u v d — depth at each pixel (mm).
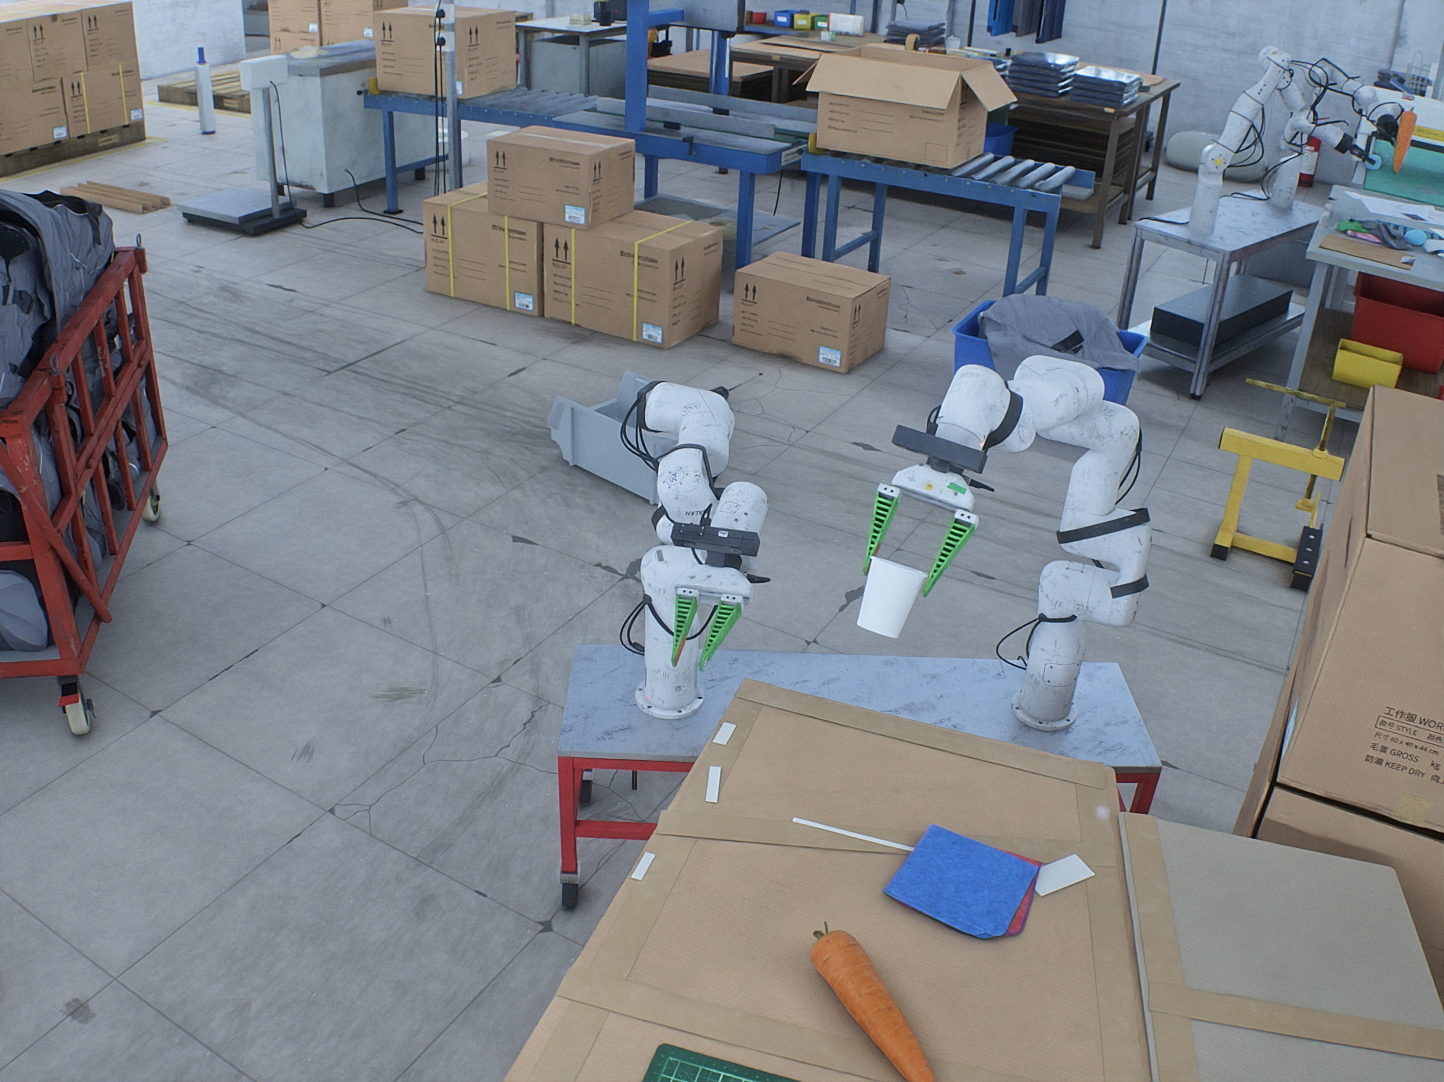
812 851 1671
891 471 3970
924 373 4715
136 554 3304
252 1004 2037
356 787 2552
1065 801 1778
